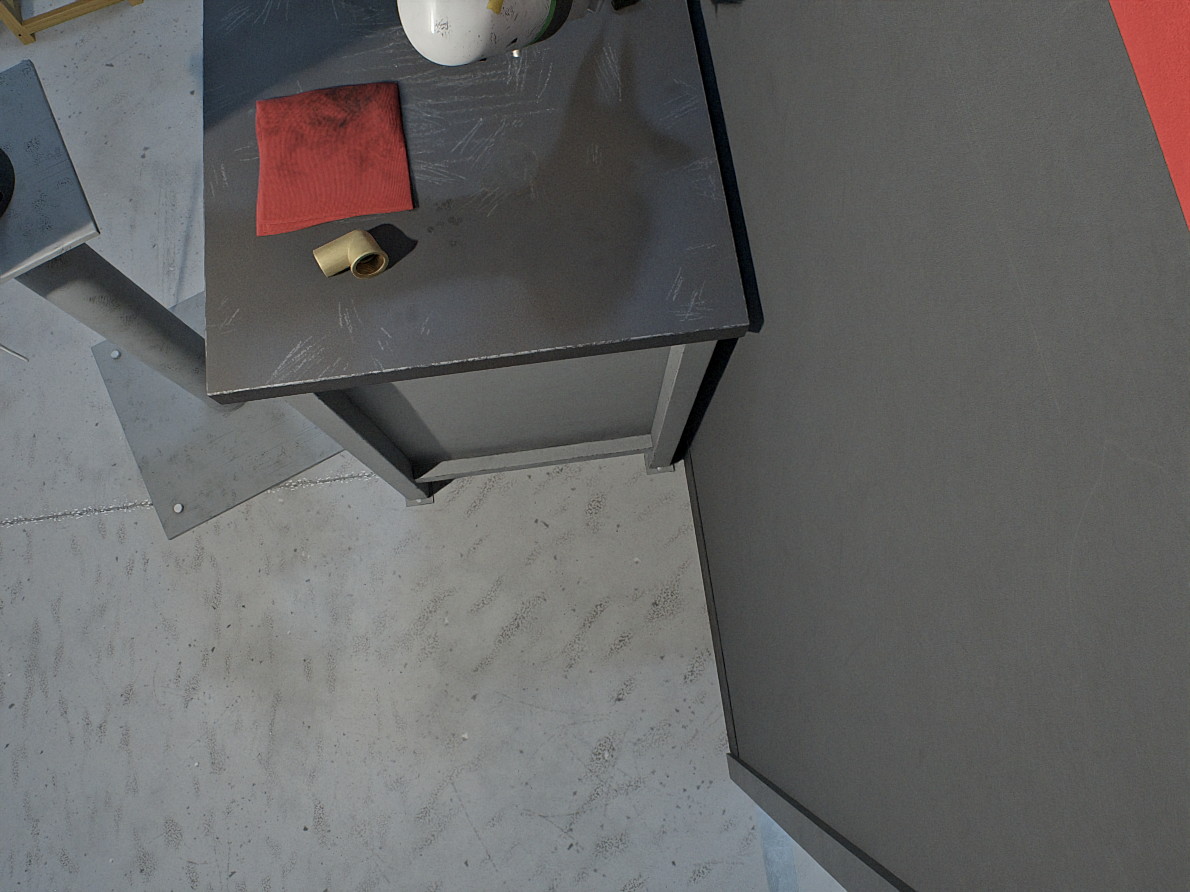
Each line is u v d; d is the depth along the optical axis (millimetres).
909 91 527
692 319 970
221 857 1667
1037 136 397
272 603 1783
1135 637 372
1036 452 438
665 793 1699
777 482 1028
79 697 1737
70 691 1740
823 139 699
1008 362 455
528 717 1732
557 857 1671
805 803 1094
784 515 1014
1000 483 481
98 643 1763
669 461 1796
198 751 1714
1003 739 514
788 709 1128
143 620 1774
